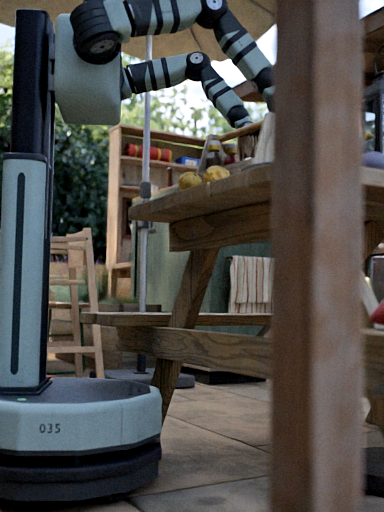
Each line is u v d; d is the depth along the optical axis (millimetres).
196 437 2163
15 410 1362
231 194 1275
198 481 1636
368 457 1691
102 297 4483
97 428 1386
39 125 1570
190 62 1862
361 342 594
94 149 9158
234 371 1417
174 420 2469
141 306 3505
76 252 3372
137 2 1461
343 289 586
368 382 1057
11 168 1539
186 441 2098
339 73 598
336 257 584
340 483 572
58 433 1358
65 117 1683
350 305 589
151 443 1597
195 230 1609
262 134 1456
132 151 5222
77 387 1645
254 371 1349
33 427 1354
